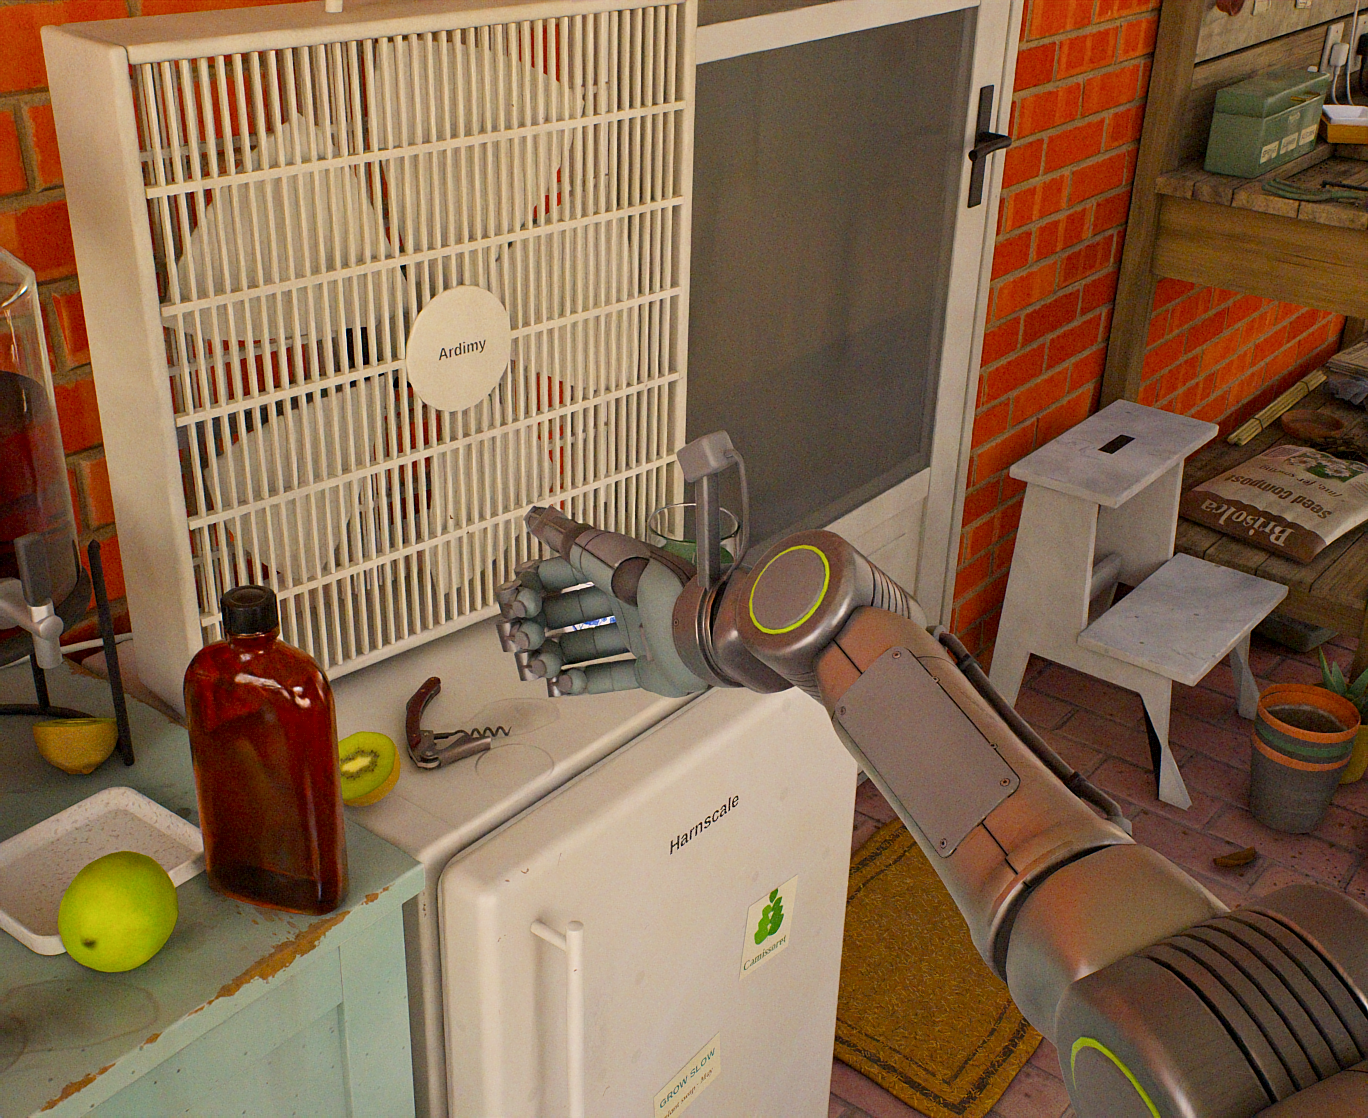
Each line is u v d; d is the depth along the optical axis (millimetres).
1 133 1182
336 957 1054
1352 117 3045
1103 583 2905
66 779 1151
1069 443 2689
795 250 2056
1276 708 2620
